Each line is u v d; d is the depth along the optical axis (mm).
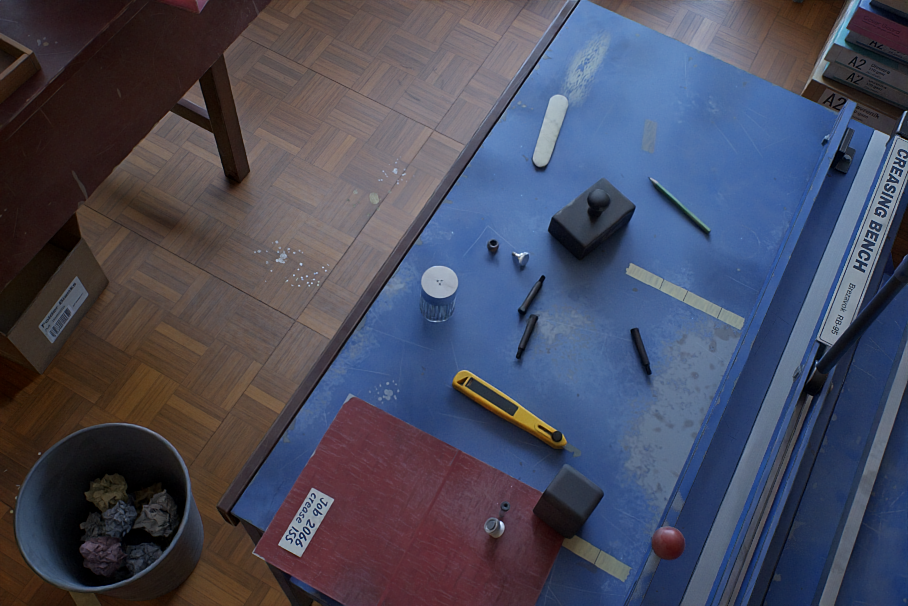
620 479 1067
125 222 2041
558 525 1003
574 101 1331
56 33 1307
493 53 2356
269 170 2135
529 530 1030
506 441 1079
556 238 1211
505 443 1078
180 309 1950
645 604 1002
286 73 2275
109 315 1932
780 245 1239
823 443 1107
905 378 1132
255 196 2098
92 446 1549
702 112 1339
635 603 957
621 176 1274
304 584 1364
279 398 1872
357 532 1015
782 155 1312
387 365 1113
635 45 1392
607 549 1028
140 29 1451
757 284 1207
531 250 1206
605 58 1375
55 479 1533
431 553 1010
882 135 1344
